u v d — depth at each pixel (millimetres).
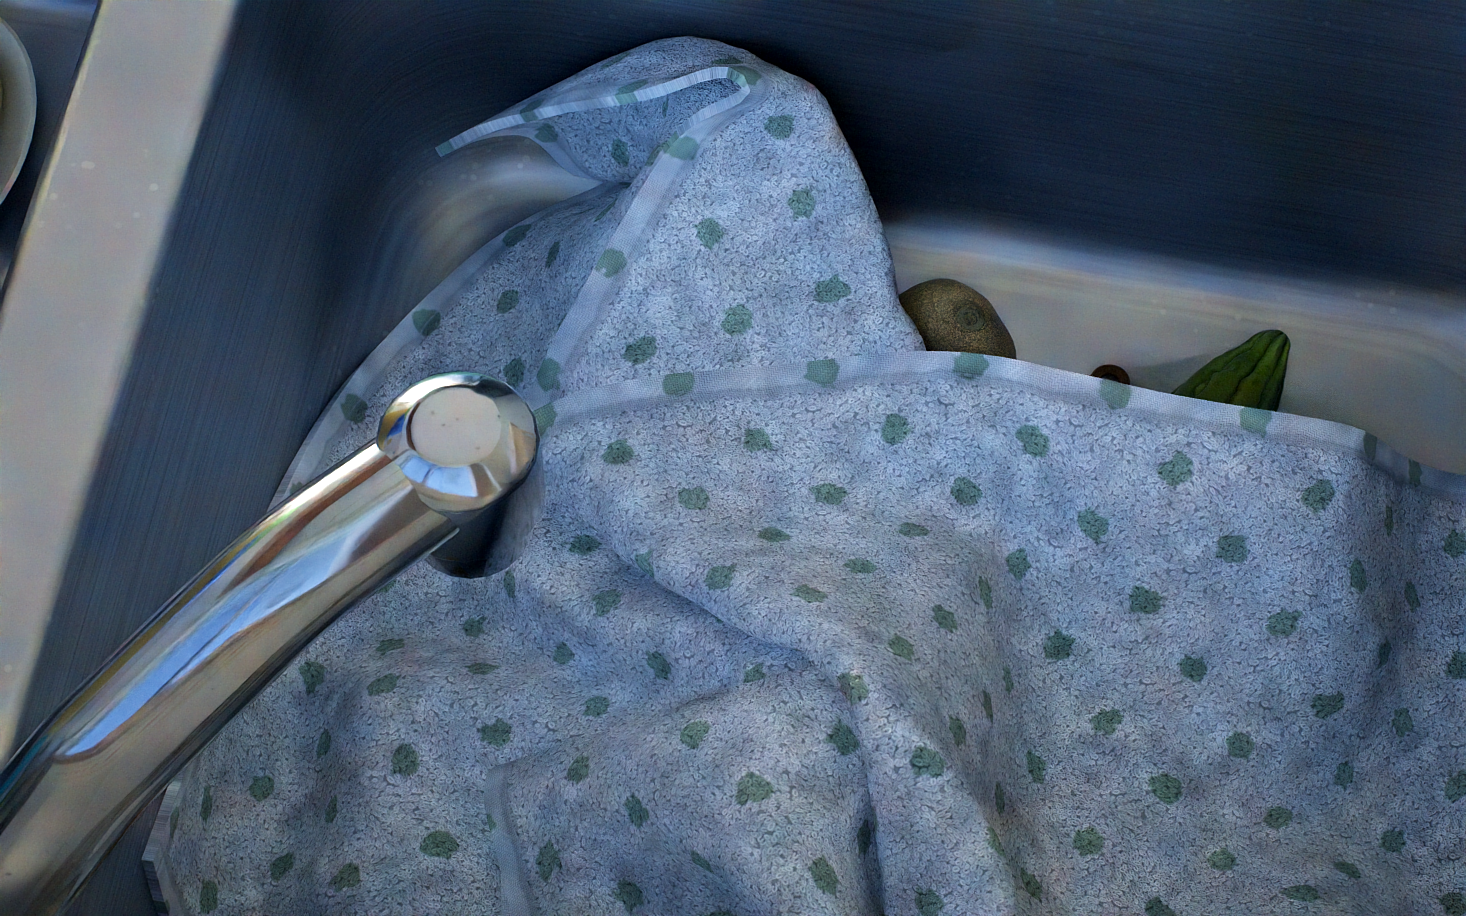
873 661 906
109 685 647
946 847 891
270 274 977
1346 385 1074
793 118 991
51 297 866
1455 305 1076
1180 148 1036
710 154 992
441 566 678
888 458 991
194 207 891
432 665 995
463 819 967
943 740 906
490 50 1051
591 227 1025
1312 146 1021
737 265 998
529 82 1067
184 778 958
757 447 990
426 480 637
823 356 1001
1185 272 1082
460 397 641
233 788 996
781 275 1002
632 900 930
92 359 859
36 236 873
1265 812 993
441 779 971
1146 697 990
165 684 642
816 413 994
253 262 957
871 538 970
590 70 1027
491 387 645
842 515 980
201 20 900
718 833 894
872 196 1086
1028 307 1084
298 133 981
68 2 1069
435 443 637
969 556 972
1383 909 975
